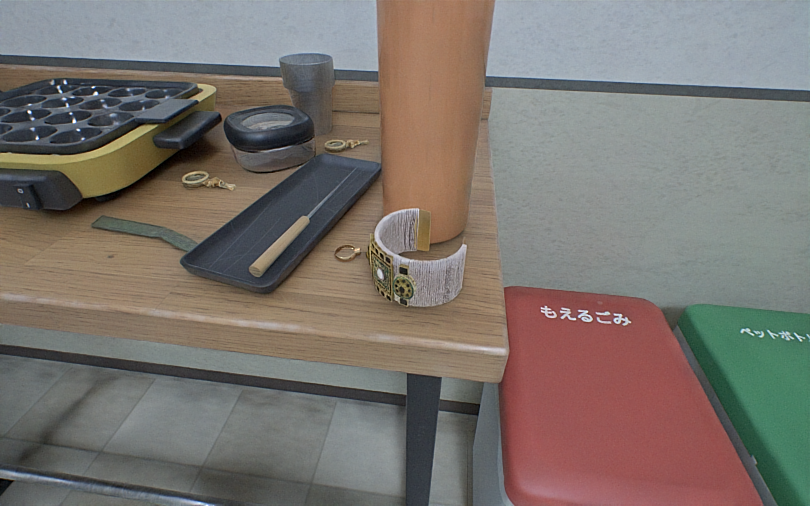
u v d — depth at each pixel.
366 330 0.259
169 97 0.472
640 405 0.541
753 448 0.530
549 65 0.562
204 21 0.587
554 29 0.534
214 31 0.594
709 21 0.506
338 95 0.601
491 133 0.634
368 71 0.599
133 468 1.024
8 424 1.114
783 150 0.591
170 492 0.757
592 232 0.722
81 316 0.283
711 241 0.701
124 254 0.321
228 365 1.169
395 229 0.308
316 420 1.135
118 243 0.333
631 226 0.704
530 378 0.574
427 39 0.235
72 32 0.623
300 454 1.057
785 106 0.554
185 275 0.301
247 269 0.303
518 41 0.549
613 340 0.633
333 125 0.568
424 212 0.305
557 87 0.578
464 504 0.965
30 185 0.325
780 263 0.710
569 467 0.474
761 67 0.530
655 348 0.621
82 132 0.388
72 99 0.470
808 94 0.541
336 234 0.348
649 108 0.580
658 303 0.805
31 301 0.281
